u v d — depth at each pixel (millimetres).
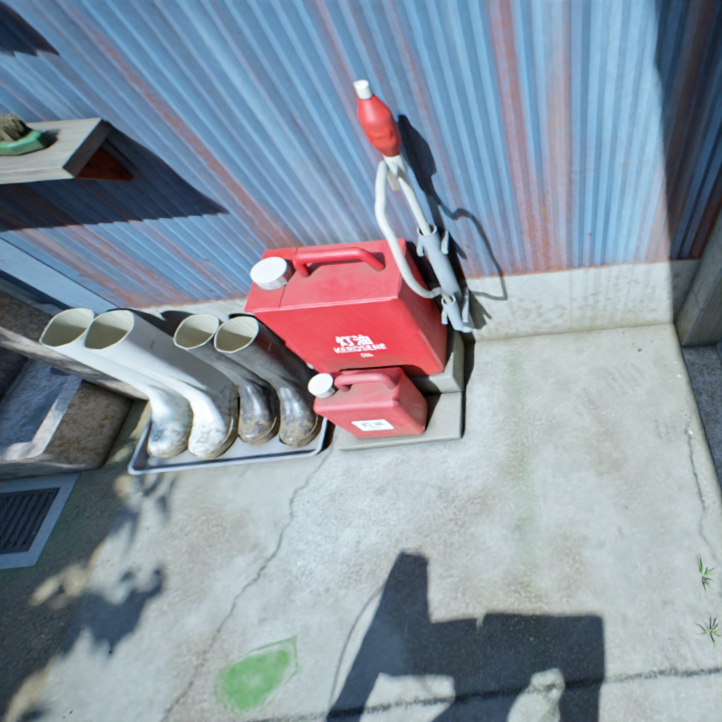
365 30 566
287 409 1106
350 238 888
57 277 891
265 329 984
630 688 860
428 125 687
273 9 538
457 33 580
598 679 869
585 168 797
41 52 548
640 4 569
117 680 883
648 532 1012
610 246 989
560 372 1241
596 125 715
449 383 1125
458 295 1013
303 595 958
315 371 1214
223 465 1083
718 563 975
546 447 1125
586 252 1000
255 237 859
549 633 911
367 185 781
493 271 1031
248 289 996
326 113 658
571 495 1060
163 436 1093
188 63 577
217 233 842
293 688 871
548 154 755
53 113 619
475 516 1038
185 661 898
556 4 561
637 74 652
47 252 836
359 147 711
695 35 607
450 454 1120
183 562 997
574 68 636
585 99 679
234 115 647
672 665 879
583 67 633
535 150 747
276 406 1167
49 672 893
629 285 1126
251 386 1101
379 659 893
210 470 1110
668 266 1071
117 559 1003
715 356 1259
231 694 867
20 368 1227
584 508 1043
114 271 903
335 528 1030
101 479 1103
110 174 672
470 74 624
